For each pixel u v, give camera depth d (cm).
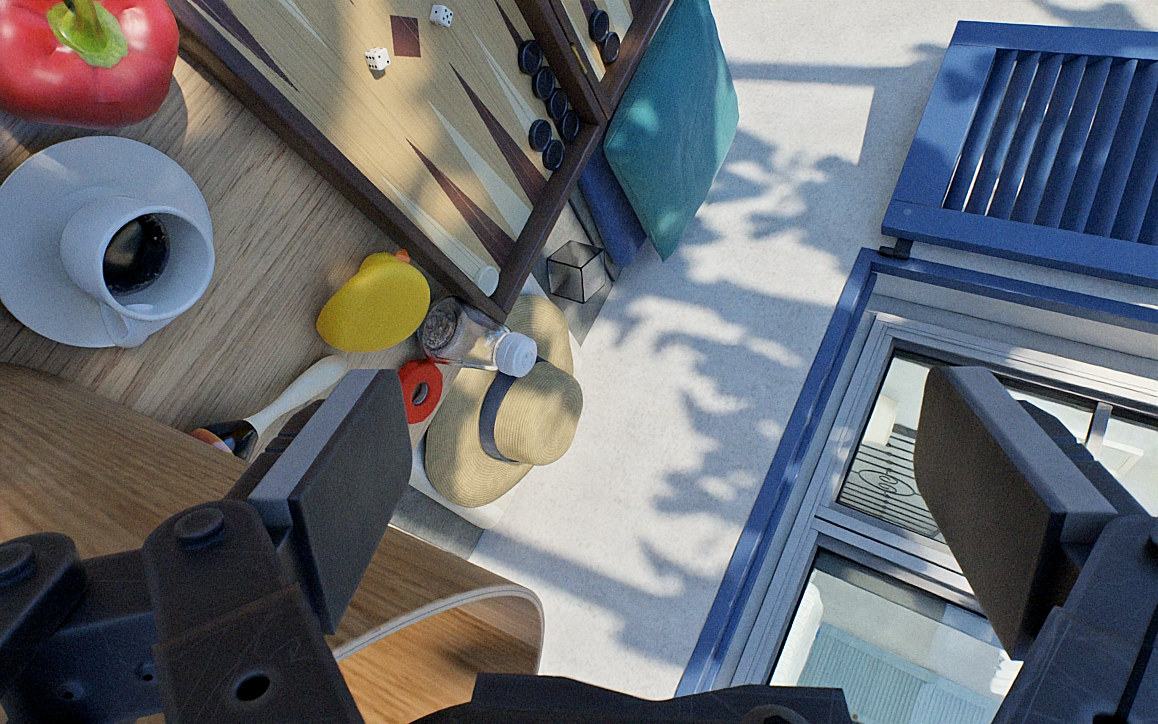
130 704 8.1
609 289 157.3
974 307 143.3
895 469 136.7
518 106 65.9
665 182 132.2
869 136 154.7
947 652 120.8
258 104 43.4
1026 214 128.0
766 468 129.5
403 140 55.5
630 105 123.5
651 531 131.2
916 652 122.2
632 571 129.0
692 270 153.9
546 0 61.2
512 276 69.7
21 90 30.0
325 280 53.8
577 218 140.3
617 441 141.5
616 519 134.4
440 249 62.5
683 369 143.9
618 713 6.0
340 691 5.5
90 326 39.8
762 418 134.0
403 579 21.9
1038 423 10.0
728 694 6.1
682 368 144.1
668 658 120.5
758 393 136.5
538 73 66.0
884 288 152.2
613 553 131.6
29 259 36.8
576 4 68.8
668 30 127.7
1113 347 134.1
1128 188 124.6
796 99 165.9
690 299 150.8
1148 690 5.1
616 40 75.1
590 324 154.5
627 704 6.1
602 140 130.0
